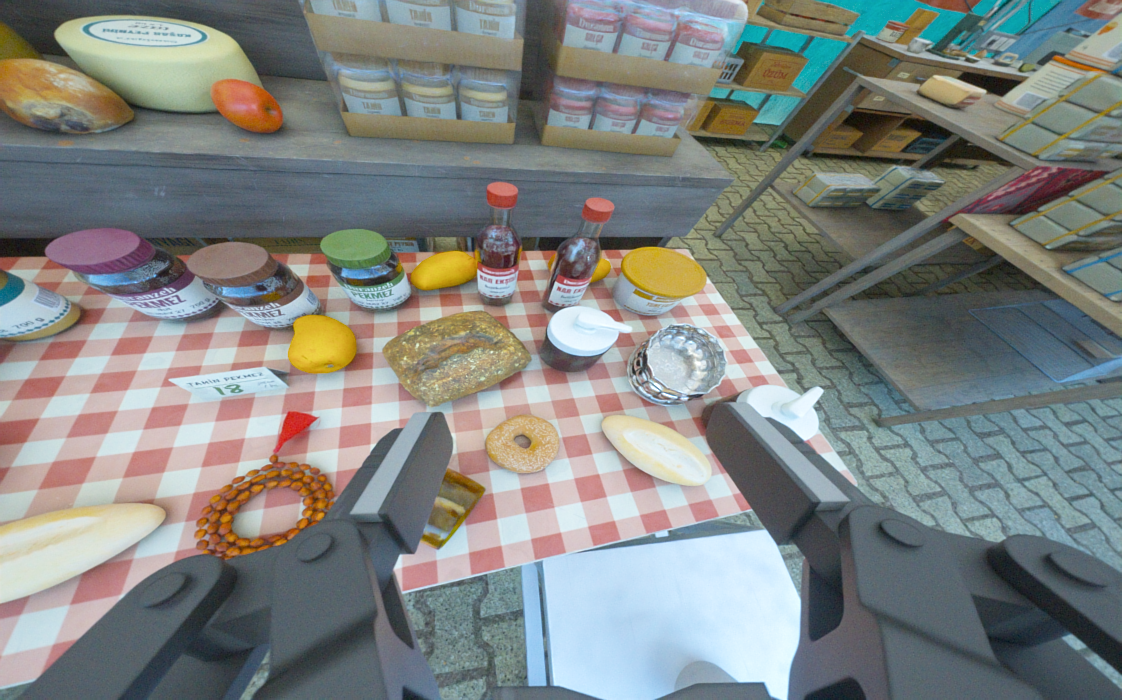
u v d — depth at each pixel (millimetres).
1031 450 1429
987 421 1484
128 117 394
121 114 385
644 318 574
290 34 485
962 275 1635
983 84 3064
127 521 296
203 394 381
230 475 350
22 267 454
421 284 496
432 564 332
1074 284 887
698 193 588
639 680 441
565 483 396
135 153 377
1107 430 1564
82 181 399
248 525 328
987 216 1070
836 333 1680
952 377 1370
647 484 410
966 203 1033
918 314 1590
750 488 79
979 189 1004
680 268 537
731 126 2709
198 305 424
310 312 448
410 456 75
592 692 428
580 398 465
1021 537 51
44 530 279
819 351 1583
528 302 555
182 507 328
